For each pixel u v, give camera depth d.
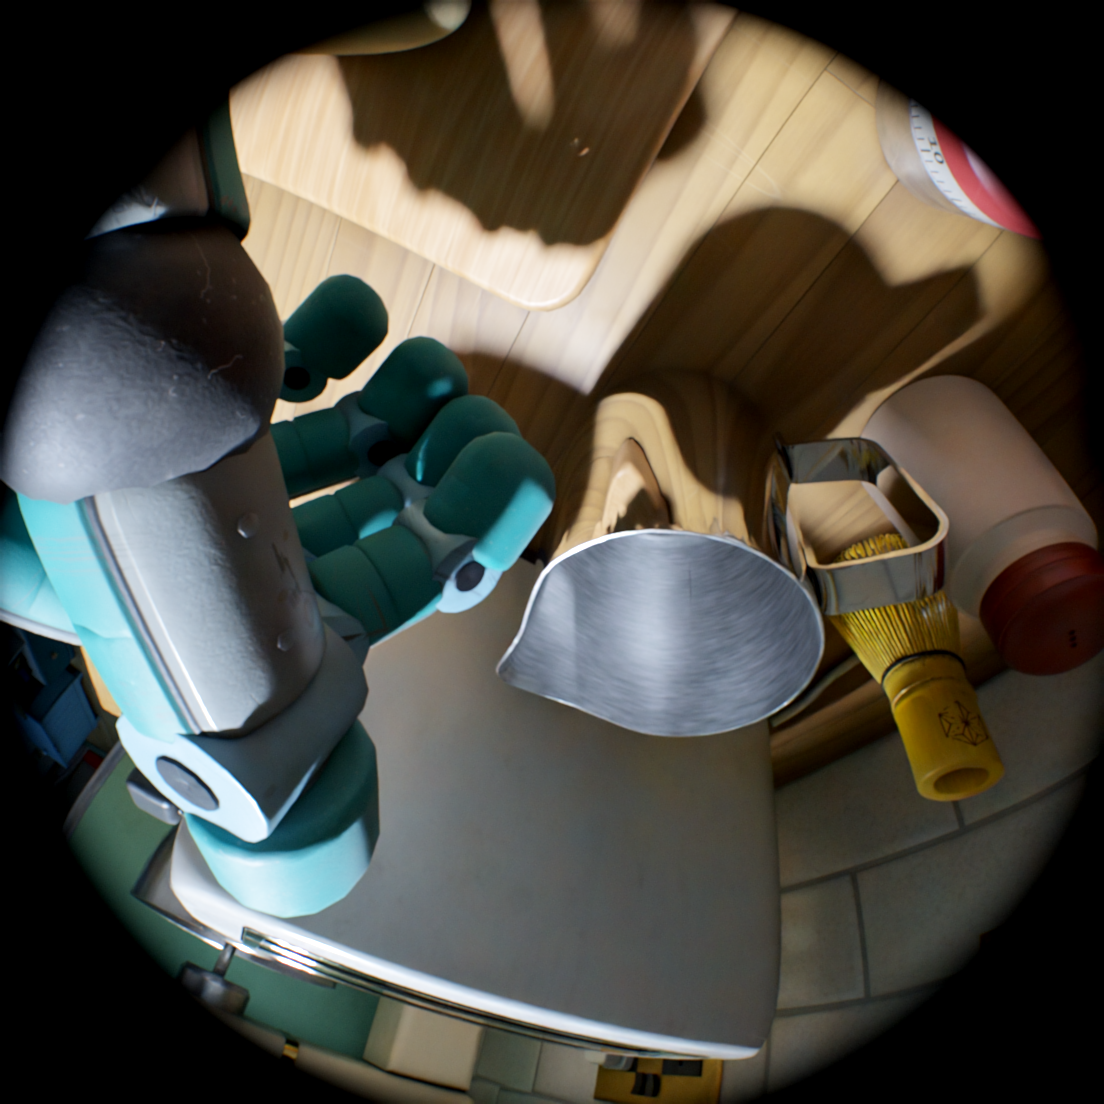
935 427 0.160
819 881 0.302
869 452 0.158
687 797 0.210
